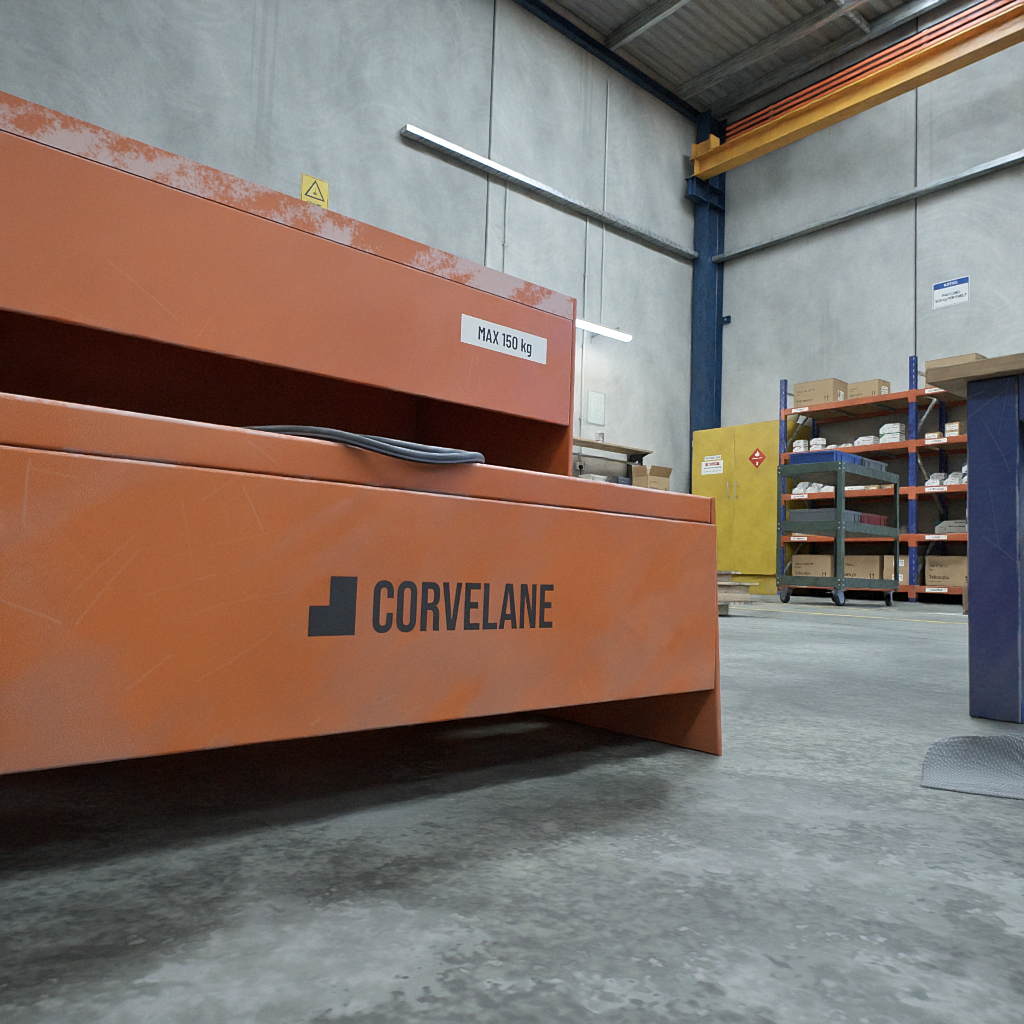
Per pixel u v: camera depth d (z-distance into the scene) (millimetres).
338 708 409
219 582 371
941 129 7130
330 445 417
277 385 846
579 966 280
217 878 347
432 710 447
